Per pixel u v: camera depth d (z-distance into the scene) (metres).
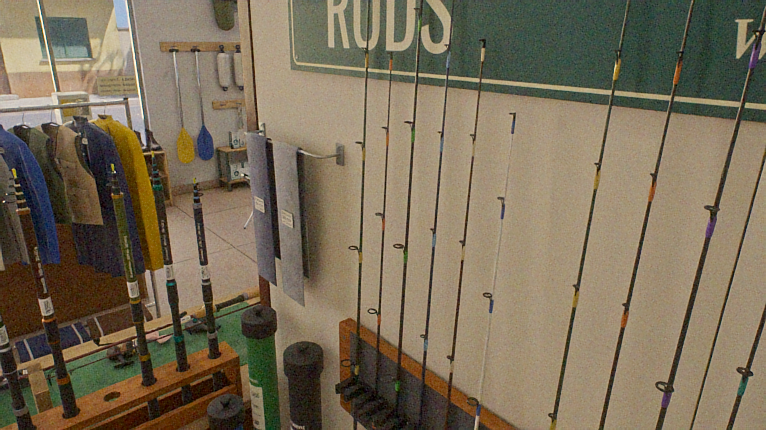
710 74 0.438
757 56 0.403
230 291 3.732
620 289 0.555
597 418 0.612
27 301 3.136
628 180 0.523
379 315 0.850
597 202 0.554
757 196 0.441
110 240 2.867
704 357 0.502
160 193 1.138
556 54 0.542
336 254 0.986
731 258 0.466
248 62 1.087
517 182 0.629
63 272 3.228
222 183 6.233
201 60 5.729
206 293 1.279
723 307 0.484
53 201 2.579
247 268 4.099
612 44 0.496
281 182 0.988
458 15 0.629
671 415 0.541
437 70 0.674
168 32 5.424
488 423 0.719
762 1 0.401
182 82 5.654
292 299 1.173
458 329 0.766
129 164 2.784
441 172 0.724
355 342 0.931
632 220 0.529
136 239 2.808
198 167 6.030
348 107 0.859
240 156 6.352
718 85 0.435
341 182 0.921
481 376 0.693
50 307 1.051
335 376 1.092
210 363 1.321
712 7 0.427
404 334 0.872
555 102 0.567
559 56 0.540
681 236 0.495
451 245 0.740
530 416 0.692
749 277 0.458
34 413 1.330
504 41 0.587
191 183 6.024
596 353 0.594
